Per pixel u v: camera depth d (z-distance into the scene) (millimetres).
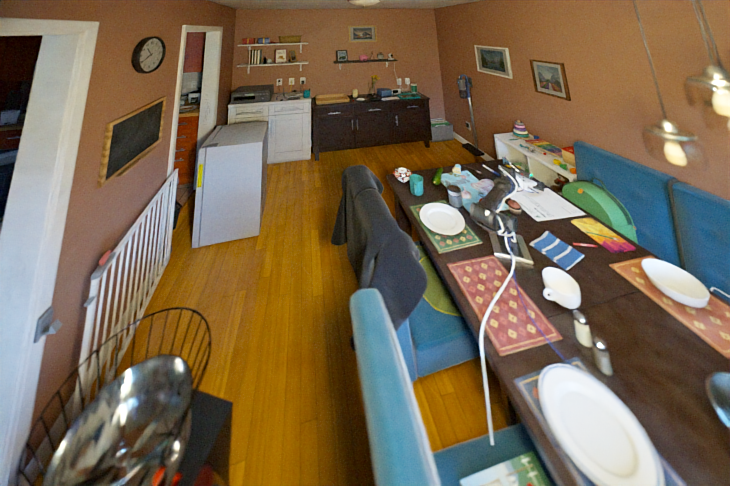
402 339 914
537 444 583
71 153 988
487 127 2858
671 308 841
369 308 694
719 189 1267
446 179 1581
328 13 3700
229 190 1875
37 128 952
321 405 1020
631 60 1609
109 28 1200
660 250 1221
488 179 1559
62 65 1006
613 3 1704
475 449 696
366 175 1304
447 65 3655
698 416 612
